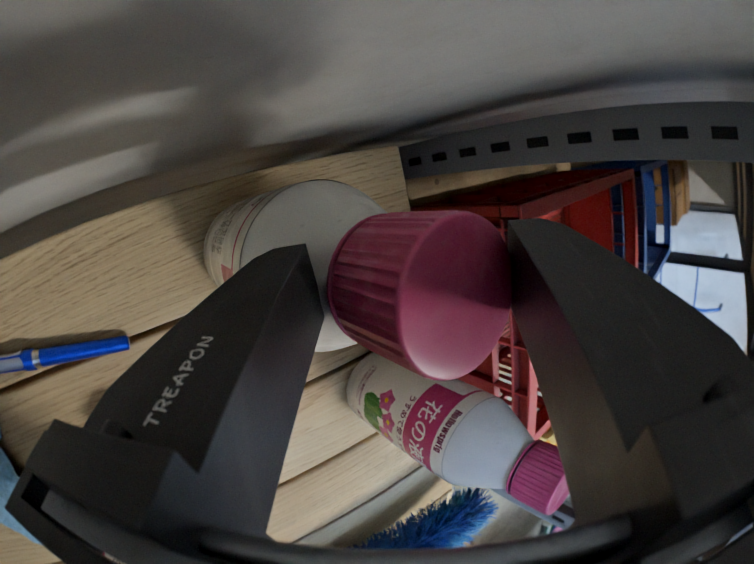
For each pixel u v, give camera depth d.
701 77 0.133
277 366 0.073
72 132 0.085
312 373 0.301
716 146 0.130
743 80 0.111
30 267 0.160
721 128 0.122
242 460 0.052
